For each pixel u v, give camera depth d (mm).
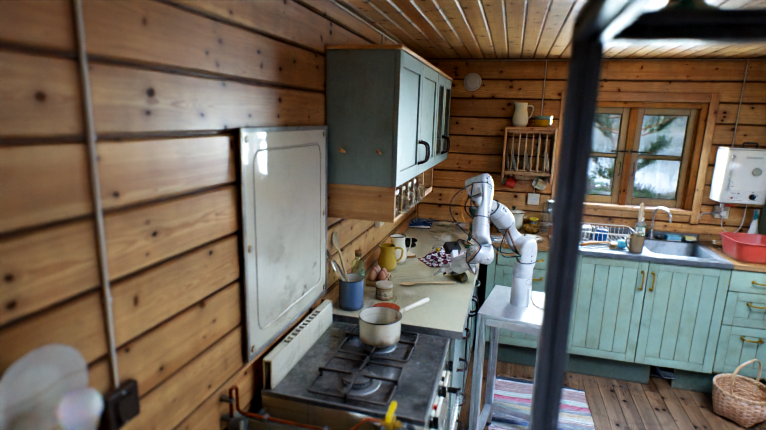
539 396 754
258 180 1375
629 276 2985
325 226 1918
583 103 662
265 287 1469
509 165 3599
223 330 1291
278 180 1494
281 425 1303
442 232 3455
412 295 2214
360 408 1377
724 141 3201
